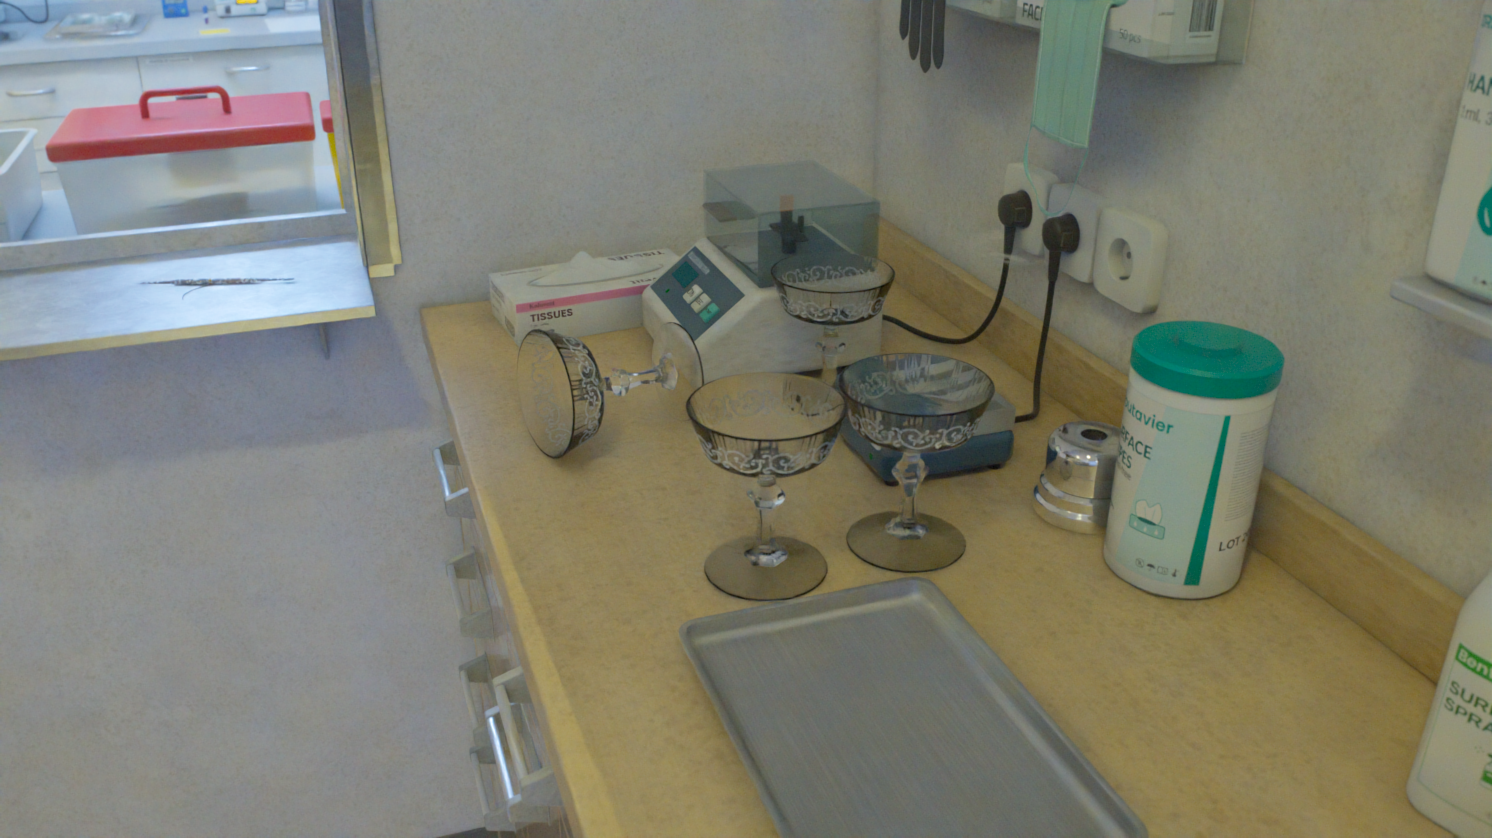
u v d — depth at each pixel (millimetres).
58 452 1441
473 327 1435
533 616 914
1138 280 1099
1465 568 825
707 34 1492
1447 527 835
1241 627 900
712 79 1517
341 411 1535
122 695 1594
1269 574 964
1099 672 853
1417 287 725
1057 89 1072
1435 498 842
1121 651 875
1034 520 1040
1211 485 886
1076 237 1178
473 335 1413
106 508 1487
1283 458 980
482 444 1166
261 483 1539
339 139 1523
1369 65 842
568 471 1118
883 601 918
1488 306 696
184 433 1482
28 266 1464
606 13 1443
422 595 1679
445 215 1478
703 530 1025
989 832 712
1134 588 947
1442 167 797
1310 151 906
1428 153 806
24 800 1608
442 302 1521
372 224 1449
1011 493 1082
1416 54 803
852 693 827
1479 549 812
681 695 831
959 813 726
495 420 1212
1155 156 1079
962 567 974
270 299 1367
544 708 820
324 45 1473
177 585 1557
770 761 767
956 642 875
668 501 1069
